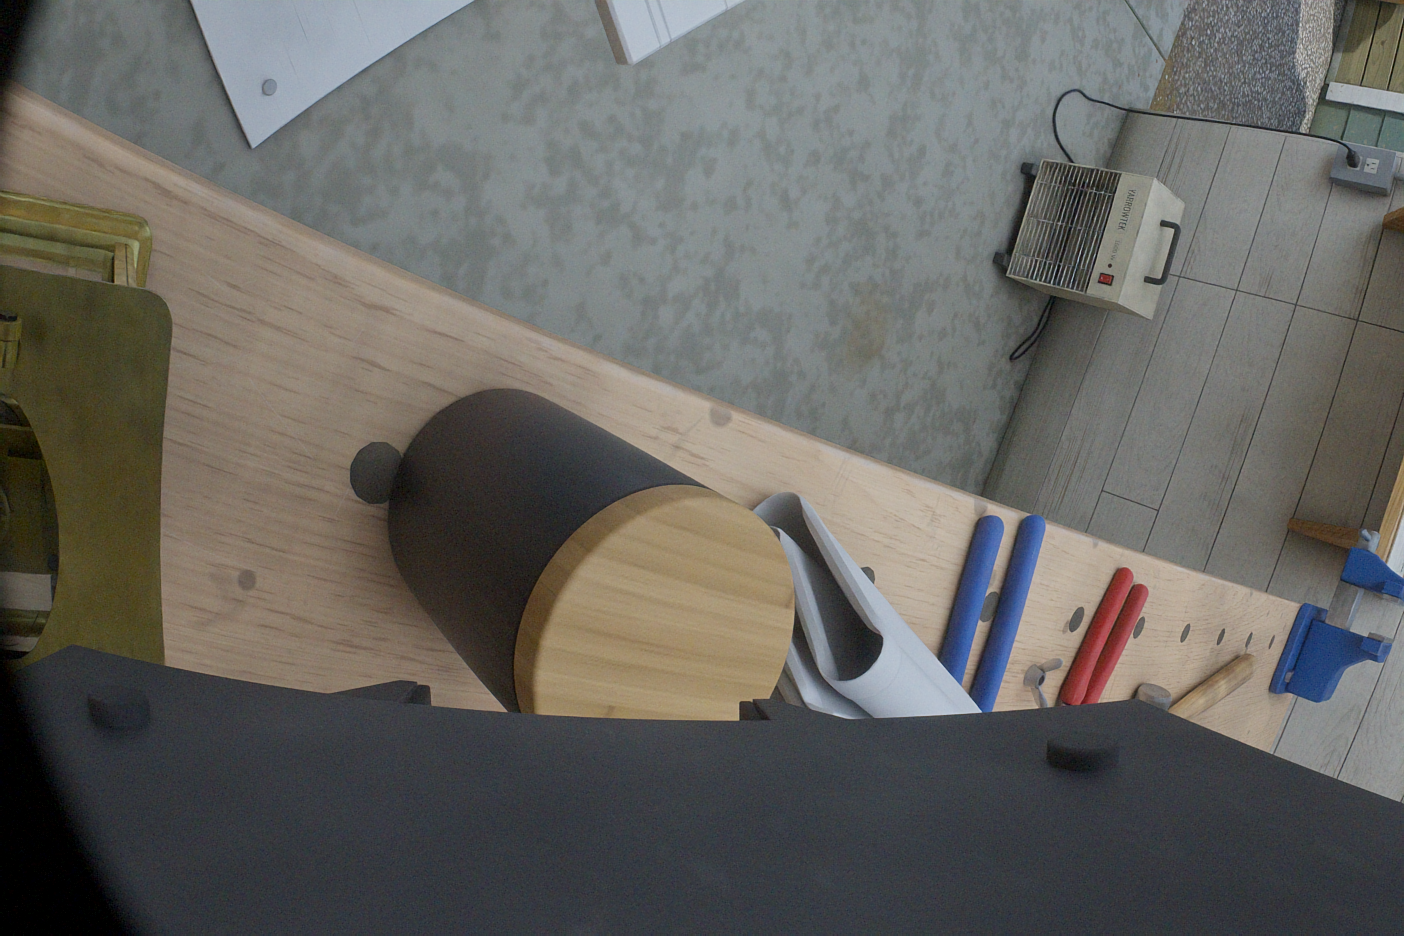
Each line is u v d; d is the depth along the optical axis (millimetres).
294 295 192
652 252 1308
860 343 1737
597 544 184
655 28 320
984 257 1984
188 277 163
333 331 205
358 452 218
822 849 52
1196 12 2498
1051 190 1986
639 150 1242
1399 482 1431
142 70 617
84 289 83
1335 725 1689
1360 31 3506
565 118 1127
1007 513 519
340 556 217
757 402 1559
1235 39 2749
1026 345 2203
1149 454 2038
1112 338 2158
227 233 171
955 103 1779
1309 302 1962
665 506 197
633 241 1275
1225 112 2806
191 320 166
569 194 1166
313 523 208
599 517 191
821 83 1490
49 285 77
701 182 1349
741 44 1334
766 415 1584
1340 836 56
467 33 968
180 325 164
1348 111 3436
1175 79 2488
